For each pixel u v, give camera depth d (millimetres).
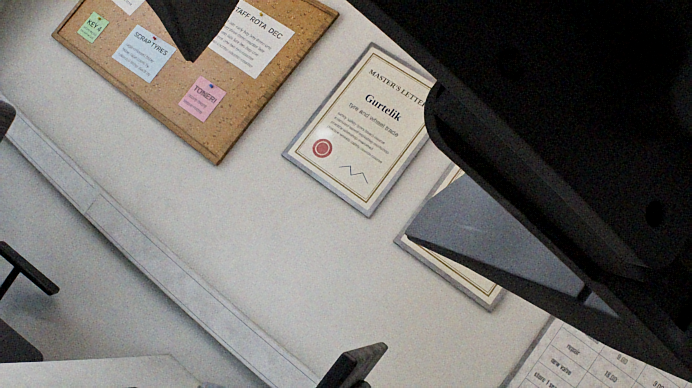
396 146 1502
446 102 50
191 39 108
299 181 1544
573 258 59
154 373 1287
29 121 1725
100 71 1747
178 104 1661
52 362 974
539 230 58
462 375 1344
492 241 102
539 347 1312
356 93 1560
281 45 1643
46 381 899
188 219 1580
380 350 897
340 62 1608
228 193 1575
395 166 1489
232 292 1505
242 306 1490
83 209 1599
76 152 1712
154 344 1511
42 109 1783
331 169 1521
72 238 1640
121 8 1803
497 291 1363
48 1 1905
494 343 1348
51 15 1883
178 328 1509
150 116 1688
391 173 1487
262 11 1687
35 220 1683
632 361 1258
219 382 1452
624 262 52
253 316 1478
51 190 1697
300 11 1661
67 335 1568
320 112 1567
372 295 1433
